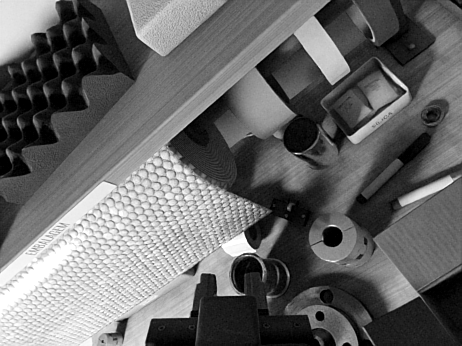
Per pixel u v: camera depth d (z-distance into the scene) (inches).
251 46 9.51
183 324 8.66
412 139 22.06
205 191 16.05
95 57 11.33
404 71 23.44
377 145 23.12
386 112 22.26
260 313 9.22
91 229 16.26
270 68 15.76
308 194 24.80
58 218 12.19
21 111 13.66
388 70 22.60
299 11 9.19
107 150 11.65
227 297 8.20
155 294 28.34
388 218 21.61
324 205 23.98
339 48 23.97
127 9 13.27
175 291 28.79
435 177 20.82
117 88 11.70
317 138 20.42
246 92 15.34
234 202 17.52
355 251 19.23
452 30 22.47
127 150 11.09
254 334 7.21
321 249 19.72
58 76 12.60
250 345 7.05
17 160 12.56
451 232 15.40
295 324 8.56
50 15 15.92
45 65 13.11
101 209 15.79
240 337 7.15
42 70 13.20
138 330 29.79
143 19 10.34
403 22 23.03
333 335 20.23
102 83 11.35
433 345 15.02
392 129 22.87
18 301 18.47
